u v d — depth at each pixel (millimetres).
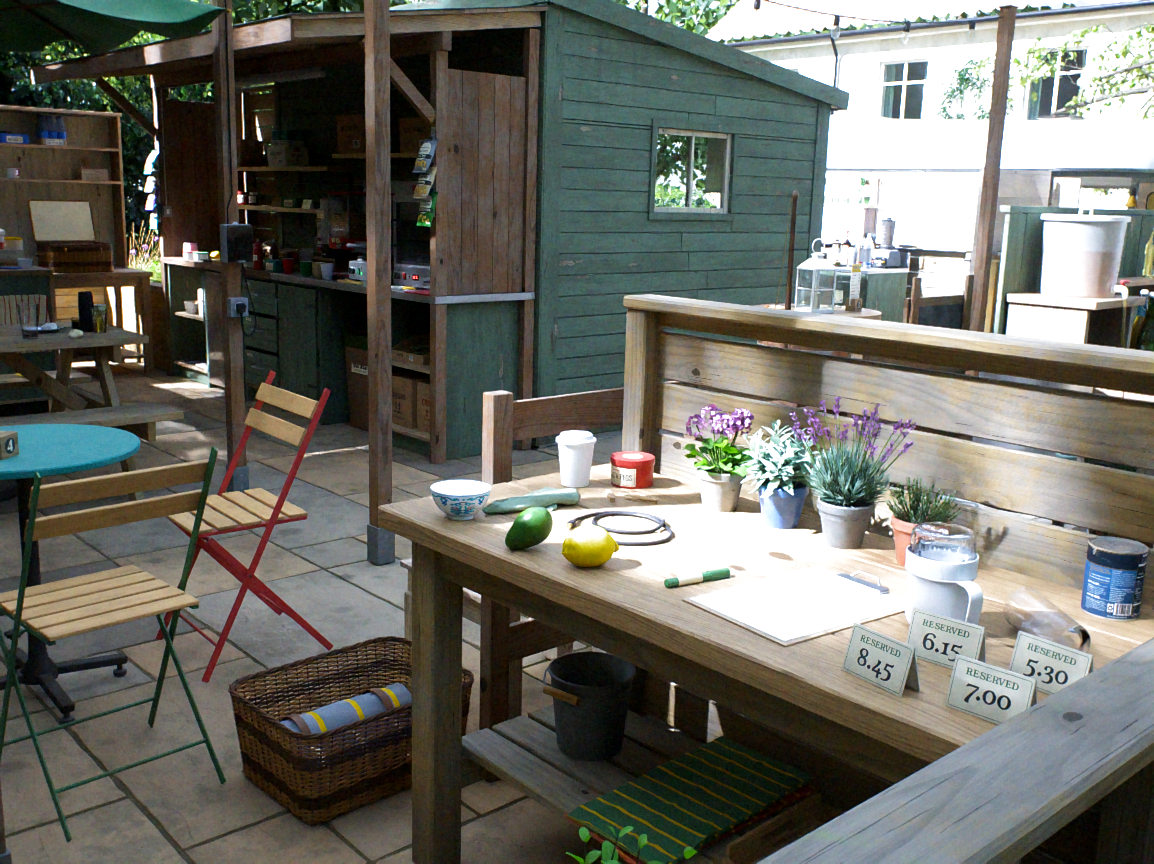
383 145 4130
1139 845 1795
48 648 3556
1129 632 1740
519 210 6199
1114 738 951
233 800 2704
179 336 8647
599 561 1954
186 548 4577
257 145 8471
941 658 1595
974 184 9880
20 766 2837
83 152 8820
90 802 2680
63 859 2452
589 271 6568
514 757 2420
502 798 2749
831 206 10060
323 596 4080
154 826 2591
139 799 2700
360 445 6516
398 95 7162
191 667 3448
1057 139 9354
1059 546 2072
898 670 1497
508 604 2140
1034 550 2109
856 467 2080
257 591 3803
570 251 6447
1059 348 1967
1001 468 2140
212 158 8636
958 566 1656
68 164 8762
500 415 2635
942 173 10094
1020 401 2096
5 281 6873
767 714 1686
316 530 4863
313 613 3912
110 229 9054
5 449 2933
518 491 2468
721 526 2246
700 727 2820
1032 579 1977
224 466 5930
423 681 2361
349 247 6655
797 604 1808
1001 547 2158
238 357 5198
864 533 2130
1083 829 2100
